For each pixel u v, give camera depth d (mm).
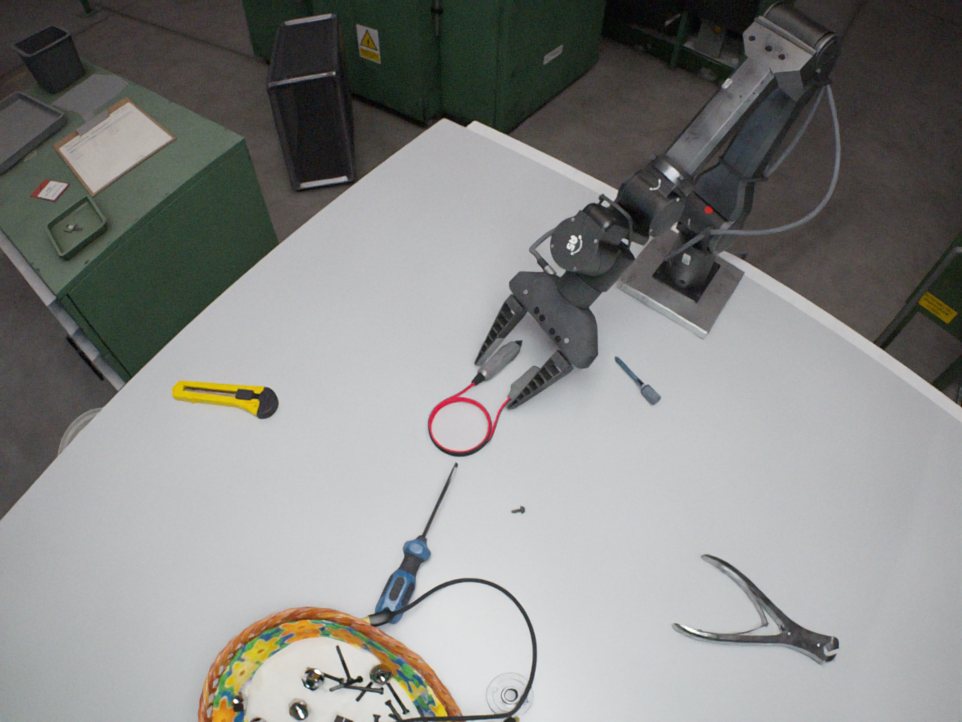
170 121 1189
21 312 1954
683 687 617
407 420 782
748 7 2258
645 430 783
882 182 2461
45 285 986
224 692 552
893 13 3648
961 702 586
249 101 2593
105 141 1160
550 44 2223
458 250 930
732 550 701
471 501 729
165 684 594
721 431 784
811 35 534
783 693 607
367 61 2297
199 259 1231
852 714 587
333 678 598
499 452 763
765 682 616
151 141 1148
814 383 825
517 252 931
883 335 1745
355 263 913
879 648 627
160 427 764
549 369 738
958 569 675
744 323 876
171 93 2671
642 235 666
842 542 703
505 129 2337
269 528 702
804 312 892
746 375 829
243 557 682
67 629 613
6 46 3121
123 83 1295
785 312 890
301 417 780
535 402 800
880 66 3120
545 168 1034
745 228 2223
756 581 680
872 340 1975
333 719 580
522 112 2370
